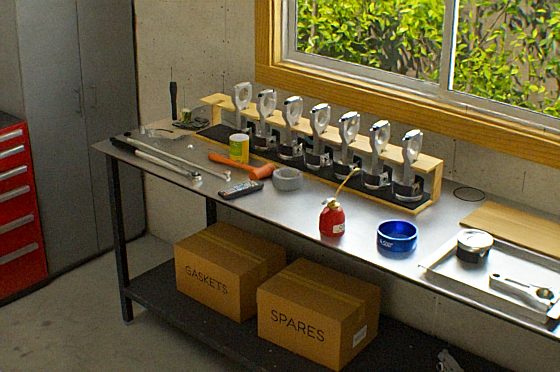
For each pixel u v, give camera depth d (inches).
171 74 148.00
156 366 128.03
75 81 142.67
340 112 122.82
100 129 150.95
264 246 130.31
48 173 143.81
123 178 159.56
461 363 115.39
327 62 124.90
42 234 146.78
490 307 81.73
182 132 128.98
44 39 134.28
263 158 118.08
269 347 119.68
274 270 128.76
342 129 107.34
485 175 108.31
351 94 119.18
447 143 111.02
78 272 155.49
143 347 132.86
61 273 154.86
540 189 102.84
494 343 116.41
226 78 138.17
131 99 155.07
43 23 133.04
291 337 117.73
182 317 126.94
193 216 157.71
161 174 113.57
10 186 136.22
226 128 129.15
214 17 135.02
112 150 122.05
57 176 145.74
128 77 152.73
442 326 122.57
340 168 109.47
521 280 86.40
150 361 129.25
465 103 108.82
